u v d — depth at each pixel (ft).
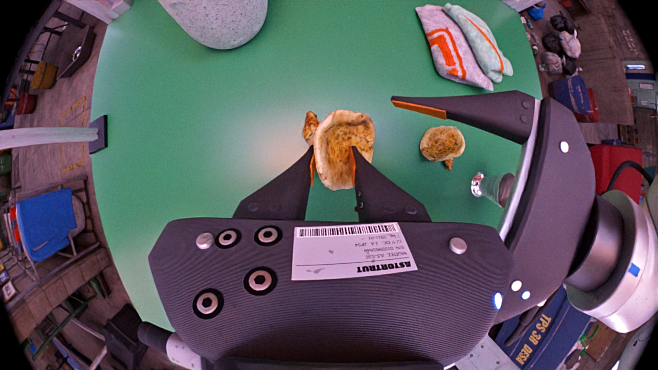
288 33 0.766
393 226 0.201
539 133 0.240
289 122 0.854
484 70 0.761
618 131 5.967
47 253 1.285
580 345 1.725
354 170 0.392
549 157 0.213
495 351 0.692
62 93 2.029
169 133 0.785
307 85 0.831
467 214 1.051
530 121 0.242
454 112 0.330
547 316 1.528
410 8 0.787
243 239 0.183
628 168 1.982
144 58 0.664
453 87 0.901
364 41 0.812
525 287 0.231
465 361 0.762
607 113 2.505
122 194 0.794
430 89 0.892
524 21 3.121
